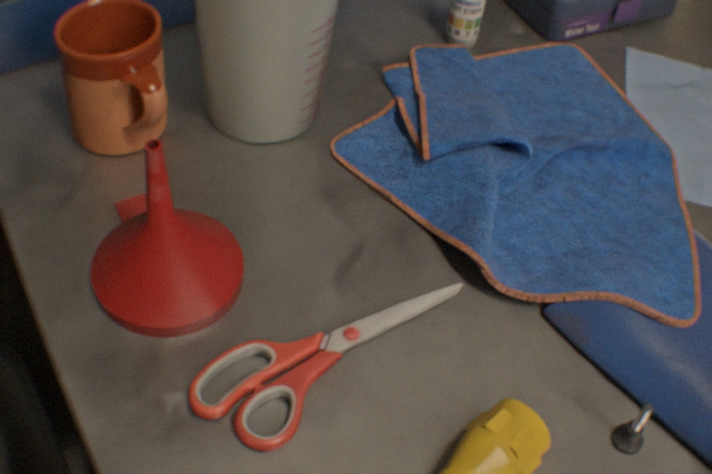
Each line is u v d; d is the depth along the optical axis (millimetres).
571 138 719
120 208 645
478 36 852
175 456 527
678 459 570
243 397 561
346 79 782
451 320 622
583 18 852
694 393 579
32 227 627
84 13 651
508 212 693
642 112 808
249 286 619
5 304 970
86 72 616
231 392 549
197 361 573
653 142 757
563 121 776
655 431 583
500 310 634
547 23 848
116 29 677
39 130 694
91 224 636
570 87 811
